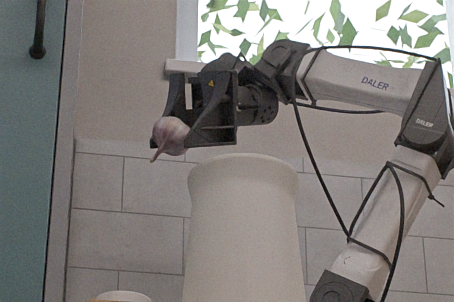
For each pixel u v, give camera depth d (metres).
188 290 1.282
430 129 1.562
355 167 2.026
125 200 1.915
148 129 1.994
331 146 2.047
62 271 1.347
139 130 1.990
